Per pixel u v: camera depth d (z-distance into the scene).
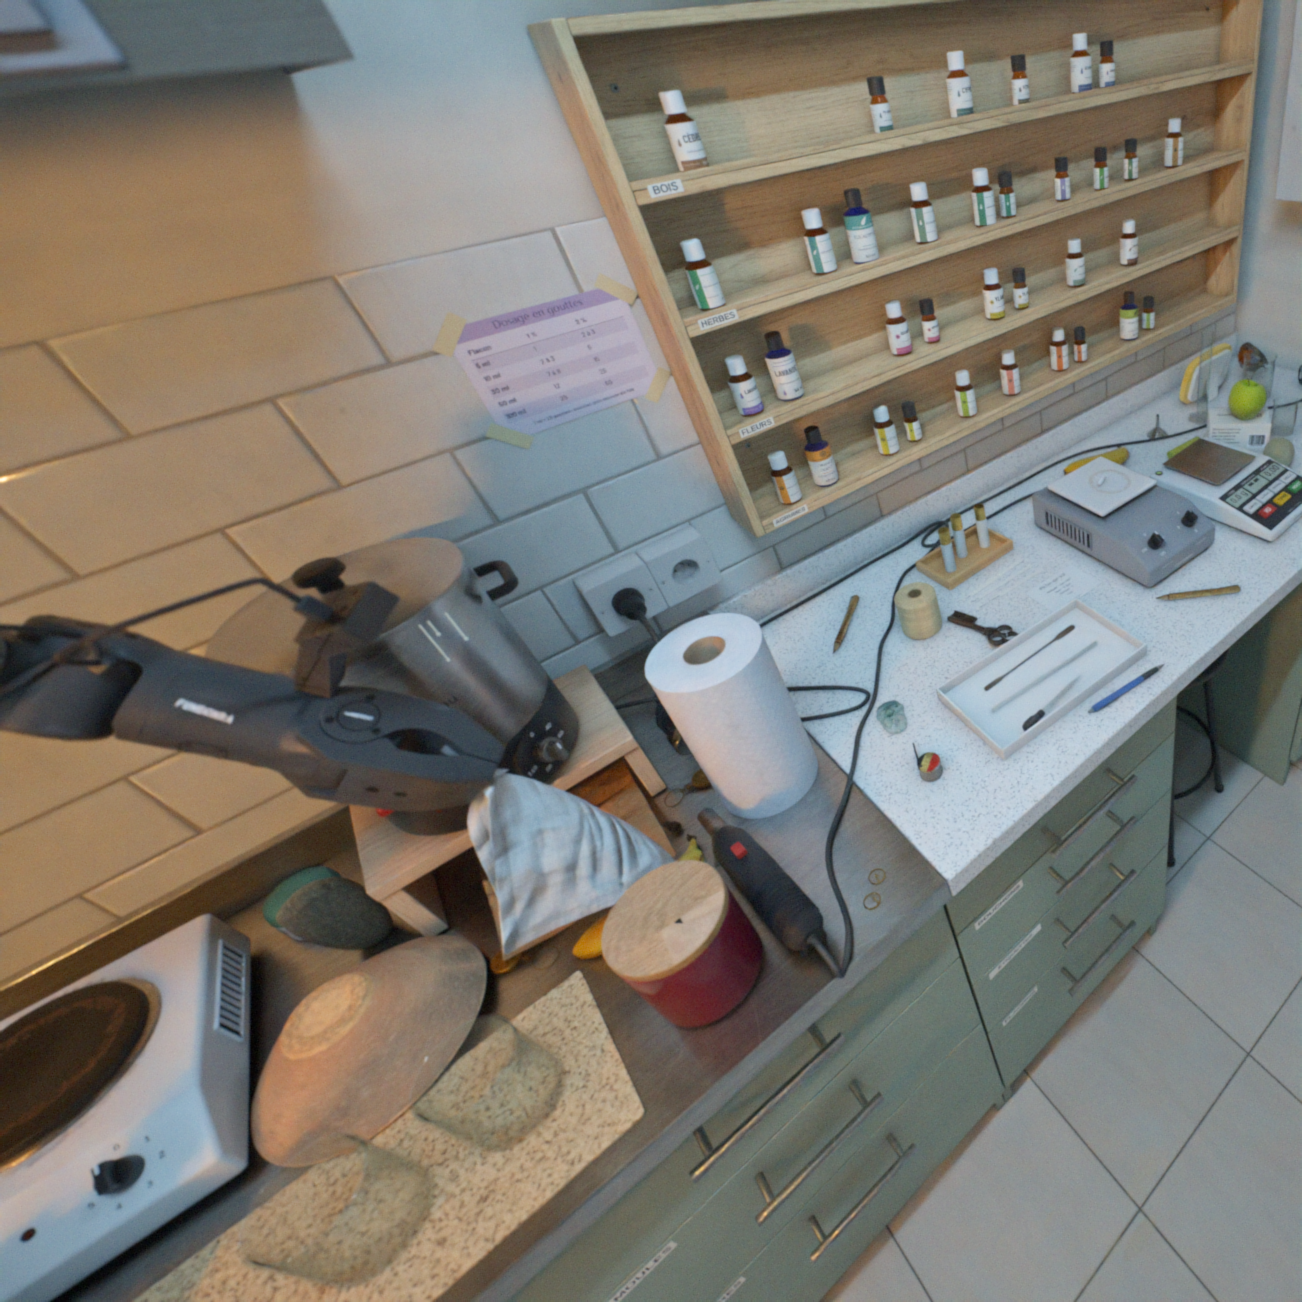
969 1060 1.127
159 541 0.689
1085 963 1.319
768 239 0.955
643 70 0.791
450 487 0.831
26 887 0.723
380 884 0.731
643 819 0.894
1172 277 1.569
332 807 0.876
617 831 0.727
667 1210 0.737
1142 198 1.407
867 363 1.106
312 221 0.676
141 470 0.663
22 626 0.434
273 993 0.763
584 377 0.878
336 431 0.744
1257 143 1.572
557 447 0.890
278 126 0.639
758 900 0.745
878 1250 1.237
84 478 0.642
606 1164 0.621
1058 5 1.110
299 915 0.726
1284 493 1.278
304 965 0.785
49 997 0.705
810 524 1.192
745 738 0.801
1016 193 1.198
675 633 0.815
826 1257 1.056
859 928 0.765
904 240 1.092
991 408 1.279
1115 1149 1.318
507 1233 0.587
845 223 0.978
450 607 0.684
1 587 0.635
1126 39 1.225
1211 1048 1.431
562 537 0.937
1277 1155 1.292
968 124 1.001
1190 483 1.306
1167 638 1.069
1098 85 1.224
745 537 1.119
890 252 1.049
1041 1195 1.276
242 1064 0.690
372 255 0.712
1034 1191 1.281
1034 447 1.474
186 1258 0.595
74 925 0.759
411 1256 0.581
